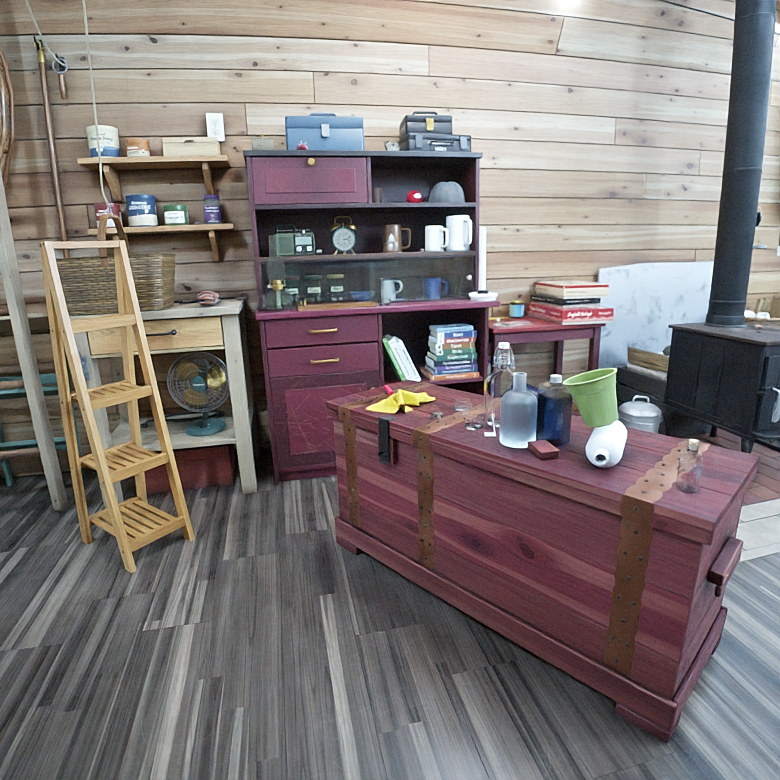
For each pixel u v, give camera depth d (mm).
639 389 2698
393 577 1521
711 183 2748
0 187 1661
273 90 2151
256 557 1644
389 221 2399
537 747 959
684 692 950
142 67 2016
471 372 2283
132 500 1867
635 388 2730
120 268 1588
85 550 1696
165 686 1130
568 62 2402
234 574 1555
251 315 2378
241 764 942
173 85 2059
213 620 1350
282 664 1194
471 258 2288
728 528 1017
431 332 2285
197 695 1105
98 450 1494
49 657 1213
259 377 2460
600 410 1057
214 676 1159
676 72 2537
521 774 906
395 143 2143
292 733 1009
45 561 1631
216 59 2070
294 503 2007
